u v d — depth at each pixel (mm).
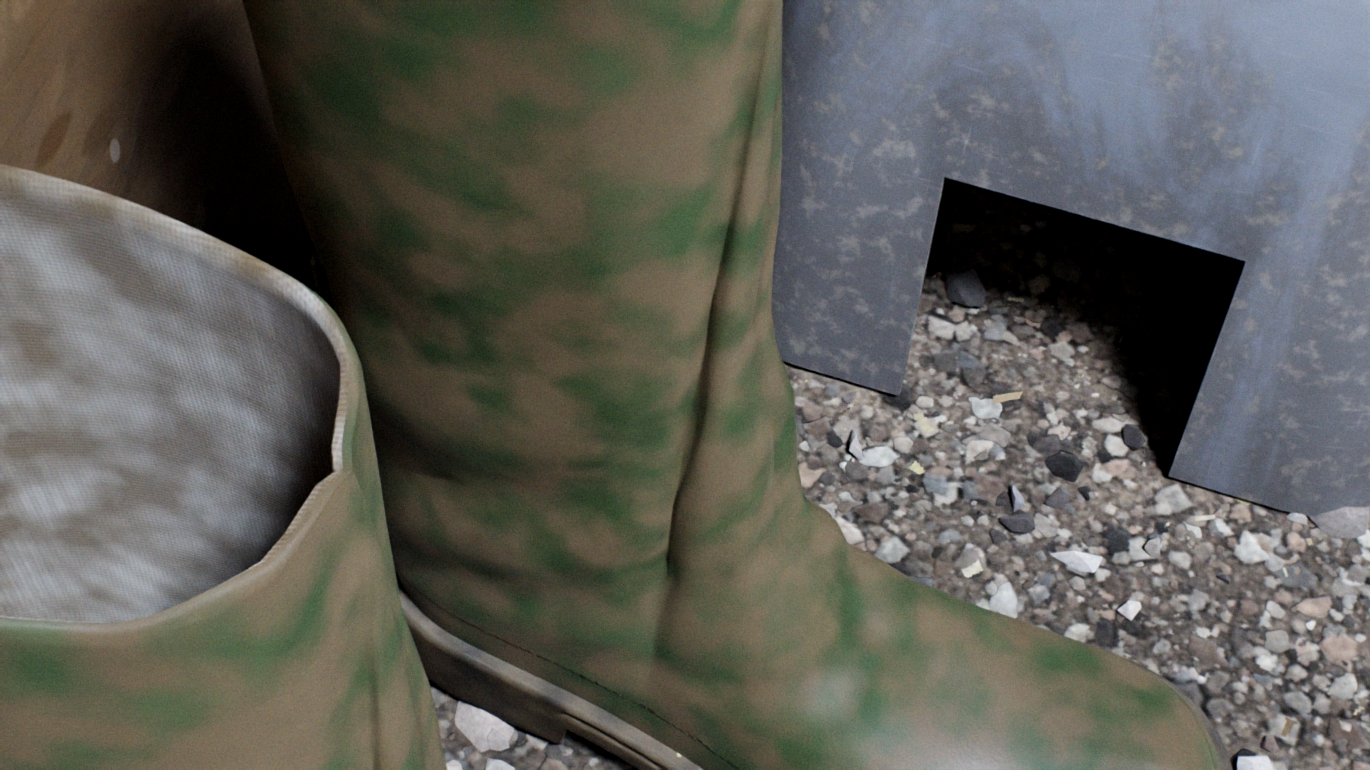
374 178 462
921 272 722
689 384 518
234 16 669
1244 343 694
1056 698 634
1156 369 783
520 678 655
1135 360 786
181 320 367
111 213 348
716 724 621
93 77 583
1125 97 641
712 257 479
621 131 425
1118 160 659
